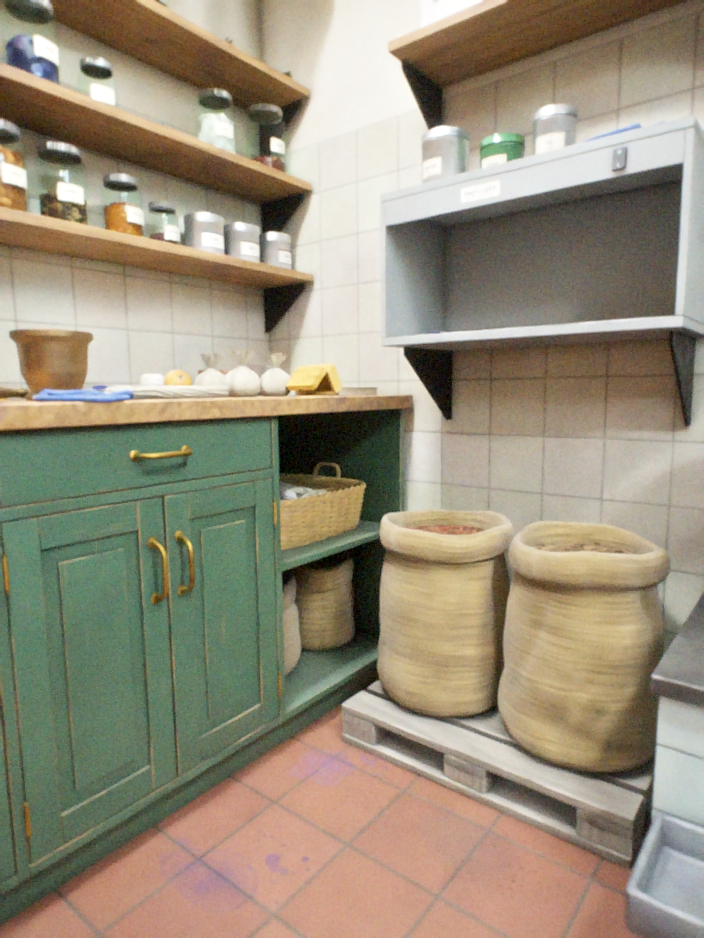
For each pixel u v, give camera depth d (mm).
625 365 1421
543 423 1557
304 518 1570
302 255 1997
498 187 1254
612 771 1206
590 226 1423
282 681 1447
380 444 1820
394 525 1444
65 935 983
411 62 1494
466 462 1706
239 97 1891
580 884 1073
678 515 1386
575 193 1383
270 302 2083
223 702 1308
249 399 1276
